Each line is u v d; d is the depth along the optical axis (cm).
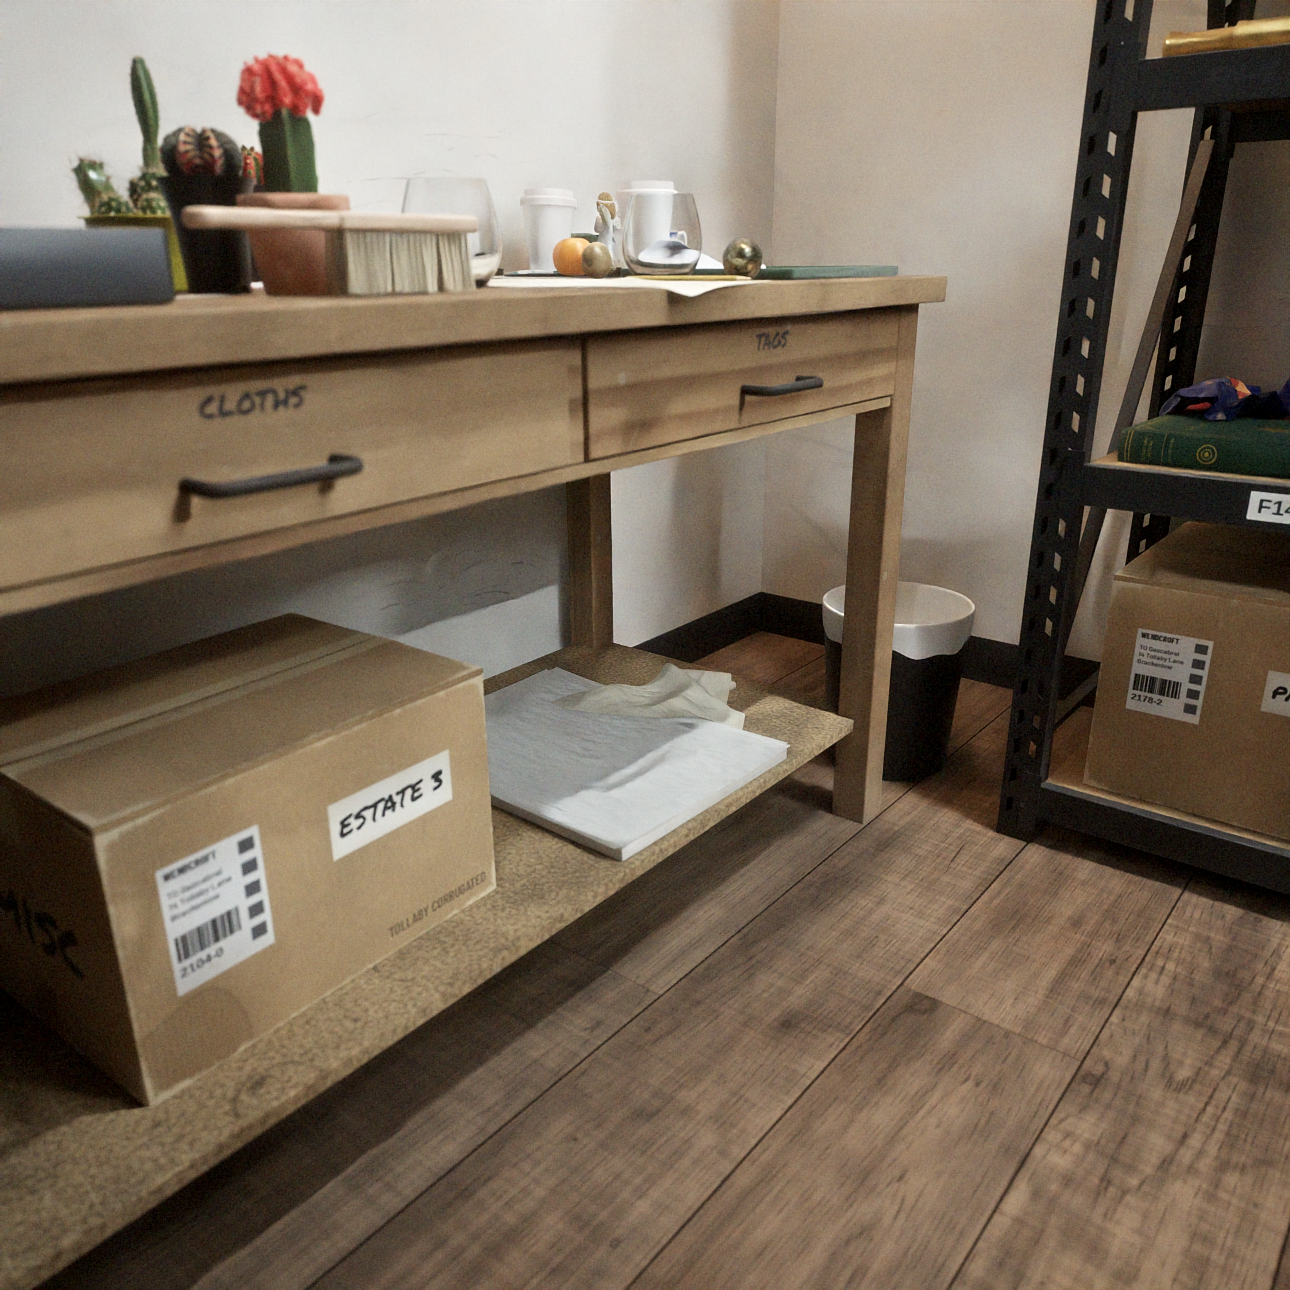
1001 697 227.0
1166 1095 119.5
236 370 74.3
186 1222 104.9
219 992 98.2
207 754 97.4
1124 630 157.9
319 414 80.2
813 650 254.9
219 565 150.1
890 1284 97.9
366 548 169.3
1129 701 160.3
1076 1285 97.7
